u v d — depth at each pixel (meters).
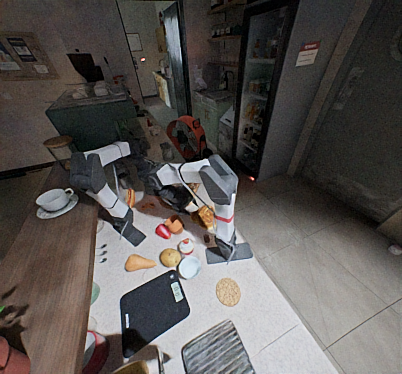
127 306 0.589
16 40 2.240
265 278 0.642
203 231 0.820
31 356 0.386
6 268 0.539
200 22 2.808
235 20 2.606
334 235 1.723
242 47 1.779
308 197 2.138
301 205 2.045
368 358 1.119
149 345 0.526
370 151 1.666
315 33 1.437
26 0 2.129
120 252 0.764
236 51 2.760
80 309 0.436
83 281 0.486
